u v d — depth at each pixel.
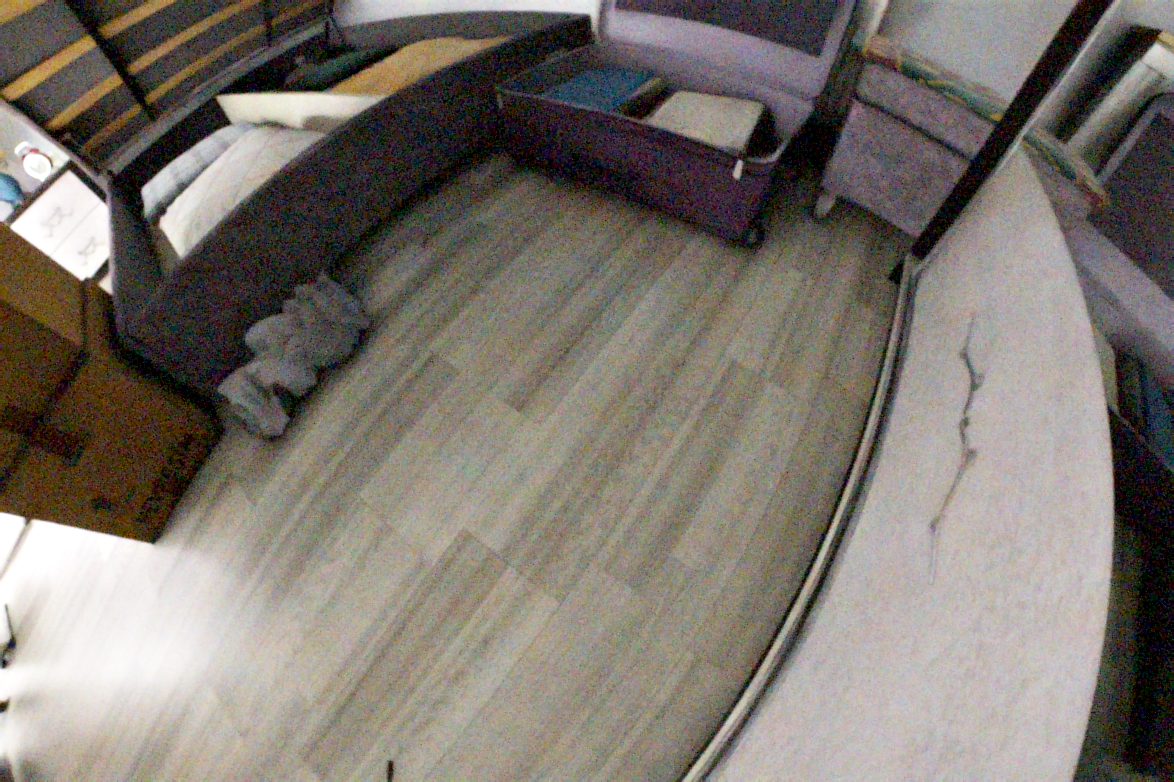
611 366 0.680
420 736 0.425
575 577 0.535
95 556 0.486
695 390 0.658
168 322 0.463
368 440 0.628
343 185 0.668
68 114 0.480
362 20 1.405
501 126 0.938
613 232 0.826
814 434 0.619
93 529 0.374
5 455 0.215
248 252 0.558
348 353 0.699
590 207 0.866
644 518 0.570
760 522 0.561
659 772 0.406
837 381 0.661
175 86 0.839
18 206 0.509
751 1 0.641
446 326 0.726
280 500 0.579
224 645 0.453
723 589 0.521
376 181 0.733
